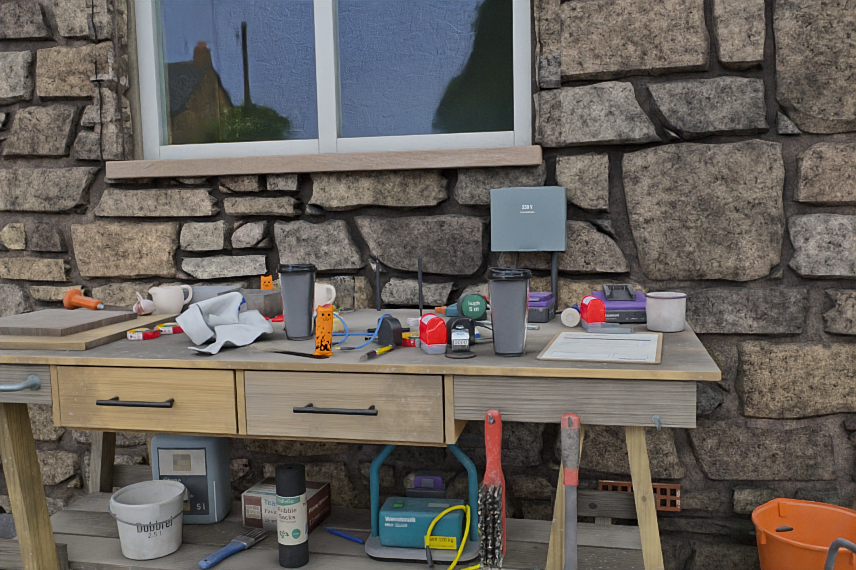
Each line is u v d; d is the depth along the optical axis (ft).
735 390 7.247
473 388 4.904
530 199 6.988
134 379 5.392
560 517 5.053
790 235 7.005
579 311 6.349
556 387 4.793
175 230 8.277
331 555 6.261
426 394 4.960
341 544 6.458
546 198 6.957
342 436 5.112
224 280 8.296
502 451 7.692
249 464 8.363
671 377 4.603
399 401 5.003
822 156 6.831
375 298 7.959
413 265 7.729
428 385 4.951
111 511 6.229
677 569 7.519
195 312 5.754
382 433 5.051
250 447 8.308
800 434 7.142
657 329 5.880
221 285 8.189
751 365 7.115
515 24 7.666
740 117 6.940
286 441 8.210
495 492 4.738
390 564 6.082
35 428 8.882
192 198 8.141
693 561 7.434
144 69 8.546
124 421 5.445
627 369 4.656
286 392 5.162
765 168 6.936
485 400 4.896
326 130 8.185
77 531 6.841
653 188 7.156
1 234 8.691
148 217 8.375
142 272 8.383
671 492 7.332
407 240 7.714
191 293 7.352
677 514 7.521
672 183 7.104
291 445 8.184
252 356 5.313
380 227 7.767
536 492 7.684
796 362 7.060
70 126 8.343
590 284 7.372
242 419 5.266
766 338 7.171
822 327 7.061
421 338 5.388
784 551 6.337
